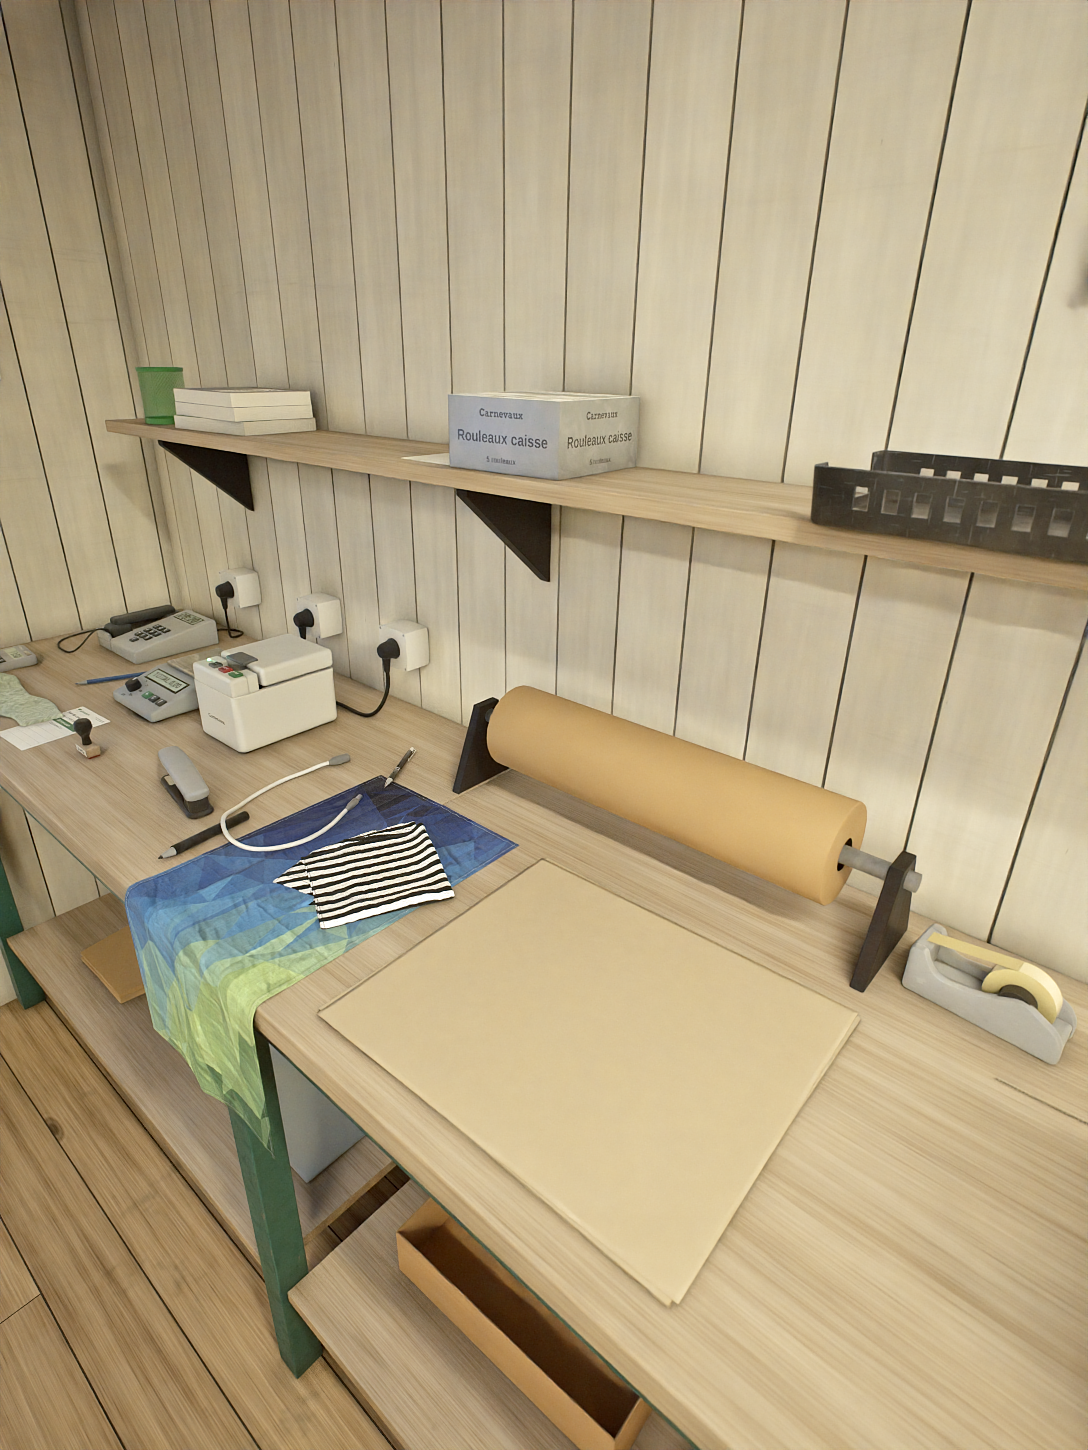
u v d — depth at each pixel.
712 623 1.038
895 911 0.850
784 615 0.968
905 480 0.627
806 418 0.879
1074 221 0.681
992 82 0.688
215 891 0.988
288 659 1.338
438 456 1.095
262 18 1.235
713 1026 0.796
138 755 1.316
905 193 0.755
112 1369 1.296
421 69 1.071
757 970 0.869
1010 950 0.911
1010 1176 0.659
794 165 0.810
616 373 1.018
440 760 1.314
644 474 0.965
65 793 1.201
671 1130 0.689
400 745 1.362
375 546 1.455
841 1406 0.513
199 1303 1.387
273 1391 1.271
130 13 1.448
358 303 1.289
